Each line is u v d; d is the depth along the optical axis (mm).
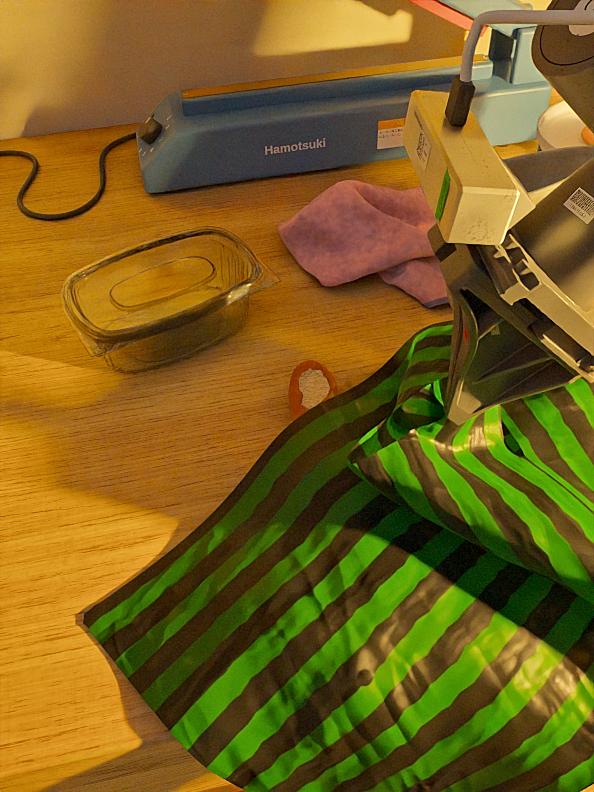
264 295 651
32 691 420
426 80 766
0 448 541
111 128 865
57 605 455
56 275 679
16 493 513
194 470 523
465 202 289
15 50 797
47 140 850
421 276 633
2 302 655
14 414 564
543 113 615
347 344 606
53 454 536
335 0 830
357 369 586
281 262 683
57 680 423
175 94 773
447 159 302
